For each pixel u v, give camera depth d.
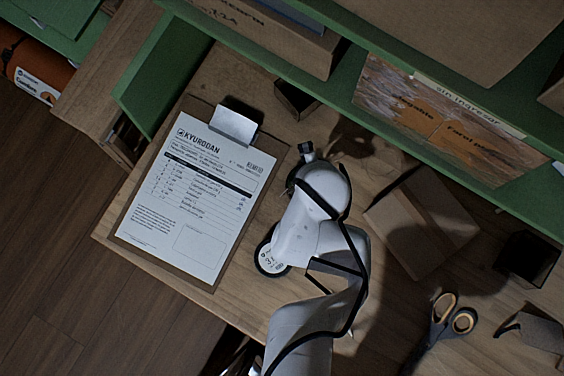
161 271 1.357
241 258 1.362
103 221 1.372
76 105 1.249
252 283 1.354
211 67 1.421
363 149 1.396
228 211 1.370
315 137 1.399
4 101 2.295
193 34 1.307
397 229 1.316
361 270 0.958
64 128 2.282
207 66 1.422
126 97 1.167
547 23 0.419
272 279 1.356
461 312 1.336
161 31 1.160
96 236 1.367
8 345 2.174
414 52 0.561
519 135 0.560
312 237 0.996
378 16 0.542
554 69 0.550
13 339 2.177
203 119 1.400
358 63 0.890
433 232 1.313
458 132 0.758
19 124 2.283
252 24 0.835
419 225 1.317
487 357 1.334
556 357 1.334
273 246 1.015
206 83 1.416
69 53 1.638
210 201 1.373
